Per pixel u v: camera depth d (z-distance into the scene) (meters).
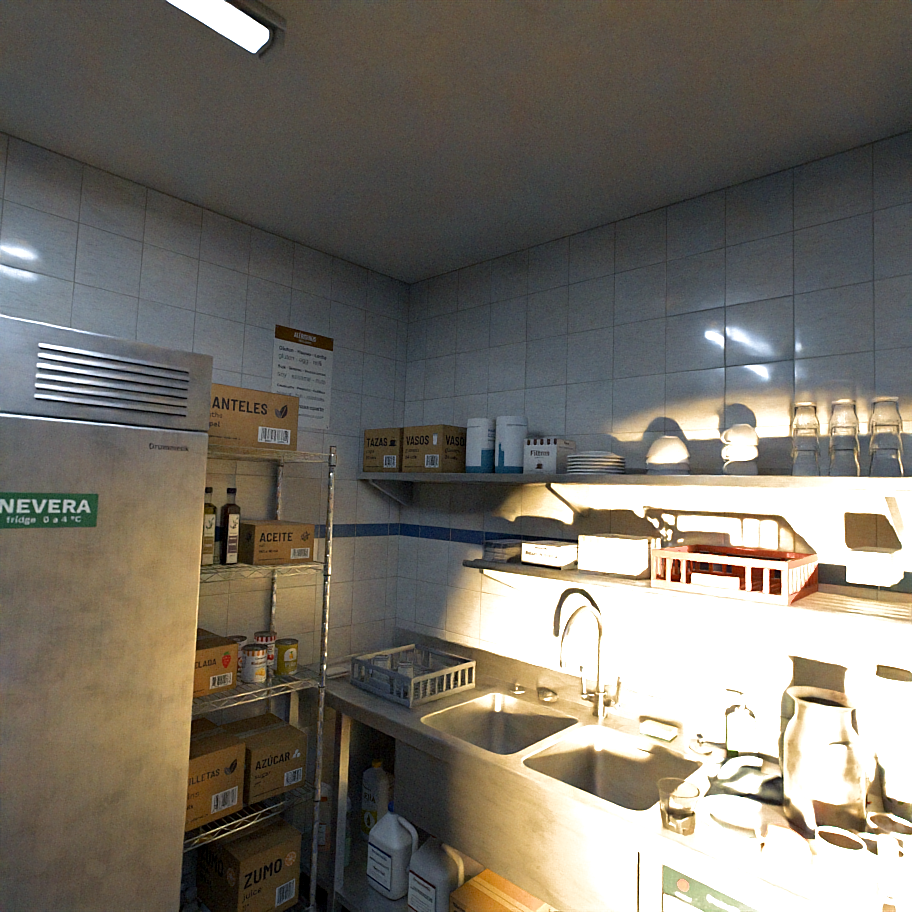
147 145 1.867
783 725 1.759
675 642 1.996
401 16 1.321
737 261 1.949
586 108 1.614
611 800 1.946
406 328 3.037
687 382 2.034
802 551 1.759
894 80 1.469
